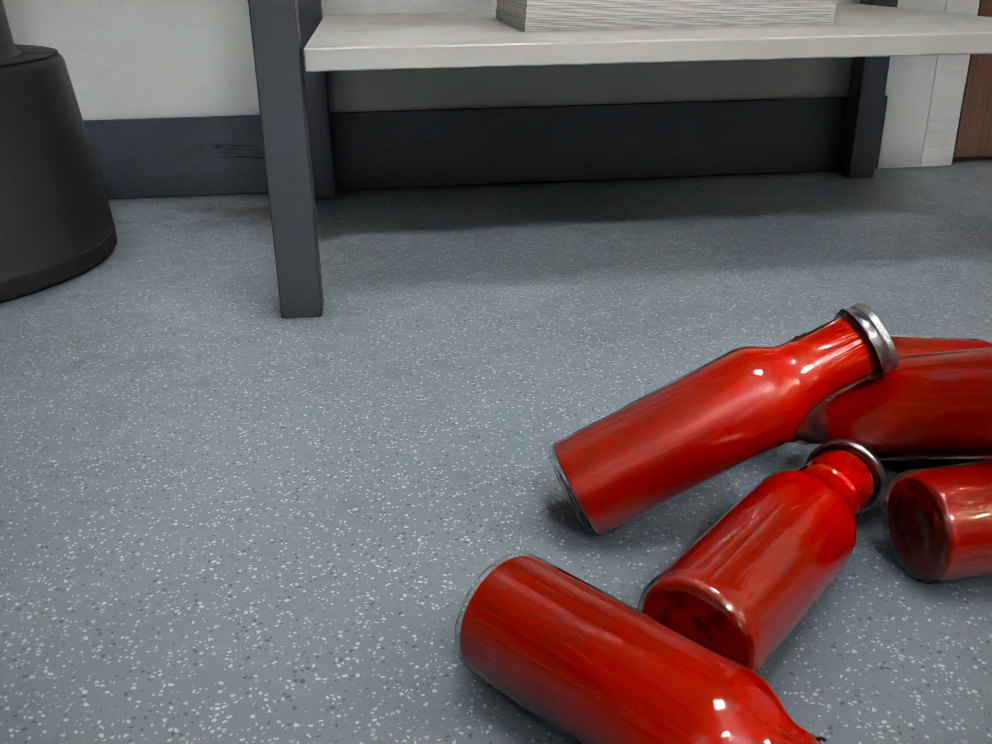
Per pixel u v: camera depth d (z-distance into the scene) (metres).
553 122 1.289
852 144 1.300
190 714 0.403
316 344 0.782
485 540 0.519
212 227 1.123
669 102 1.299
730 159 1.338
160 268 0.978
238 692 0.414
